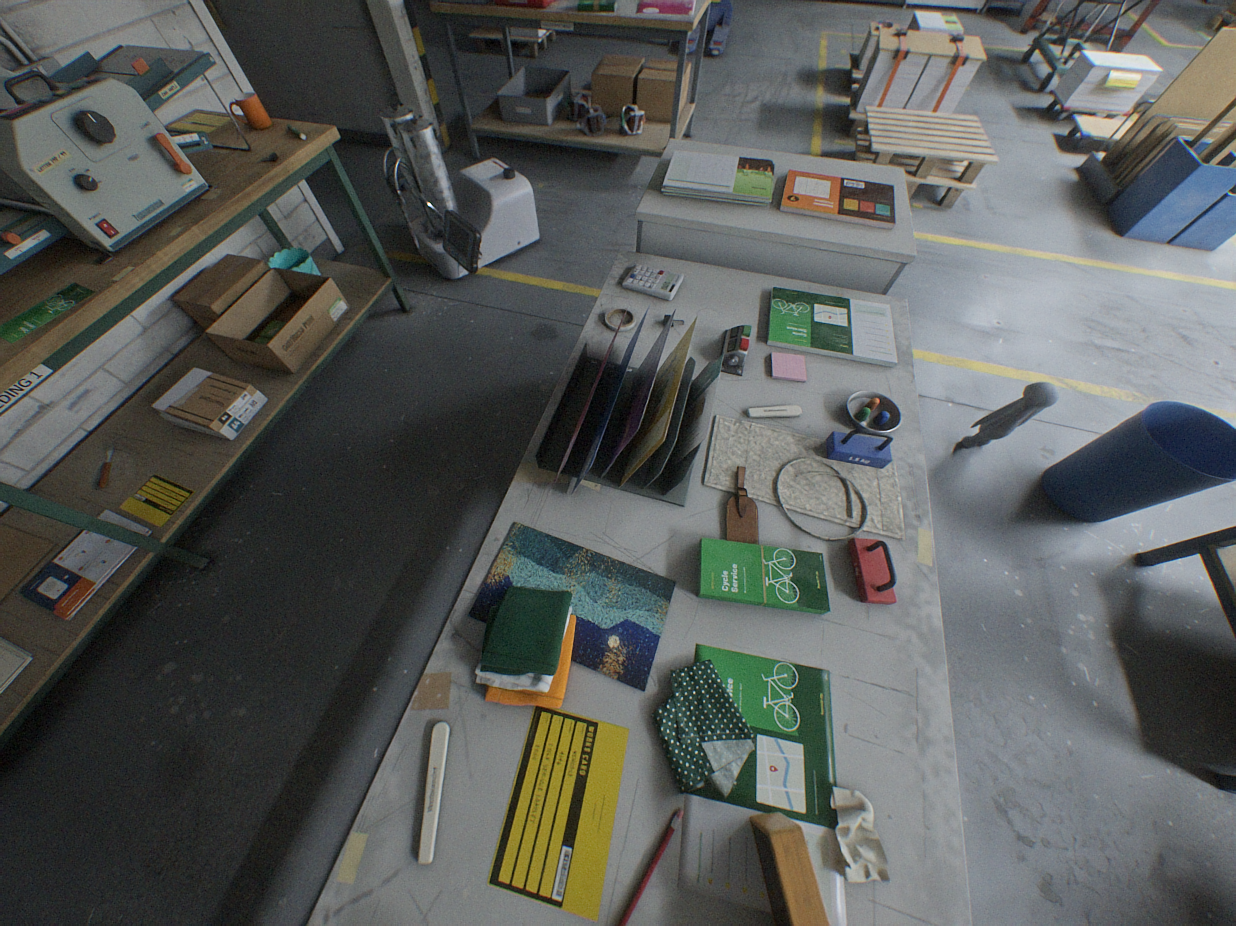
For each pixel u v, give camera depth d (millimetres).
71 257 1172
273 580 1536
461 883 532
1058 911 1058
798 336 1011
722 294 1117
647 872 530
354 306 1990
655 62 2942
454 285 2402
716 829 555
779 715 621
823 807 565
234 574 1549
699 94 3758
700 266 1181
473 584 729
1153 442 1316
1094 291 2300
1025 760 1223
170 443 1595
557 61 4245
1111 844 1123
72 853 1145
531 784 583
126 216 1159
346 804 1196
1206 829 1133
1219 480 1254
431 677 655
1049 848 1122
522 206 2365
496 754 602
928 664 653
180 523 1437
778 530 772
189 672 1380
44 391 1525
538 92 3272
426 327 2224
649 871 530
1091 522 1603
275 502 1701
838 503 794
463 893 527
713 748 597
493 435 1856
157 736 1287
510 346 2141
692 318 1070
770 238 1105
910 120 2815
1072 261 2438
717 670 654
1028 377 1983
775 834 491
